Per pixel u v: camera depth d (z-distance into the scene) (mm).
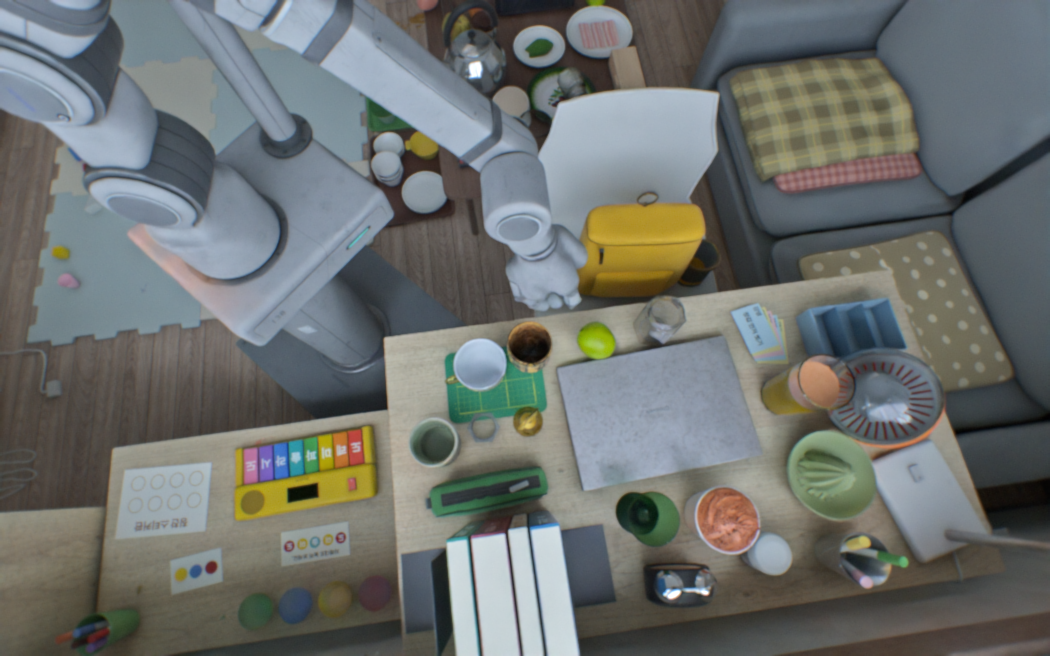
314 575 1049
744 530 715
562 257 665
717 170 1657
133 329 1694
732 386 865
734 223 1591
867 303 889
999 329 1247
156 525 1079
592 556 805
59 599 964
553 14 1662
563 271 666
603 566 800
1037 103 1111
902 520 801
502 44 1626
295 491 1059
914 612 760
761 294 937
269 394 1628
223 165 704
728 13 1465
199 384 1640
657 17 2081
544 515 726
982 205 1256
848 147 1367
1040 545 647
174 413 1613
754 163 1422
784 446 855
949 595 811
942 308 1251
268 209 754
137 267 1755
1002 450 1073
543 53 1595
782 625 786
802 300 932
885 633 697
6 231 1812
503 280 1739
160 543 1070
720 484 838
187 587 1043
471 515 827
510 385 887
